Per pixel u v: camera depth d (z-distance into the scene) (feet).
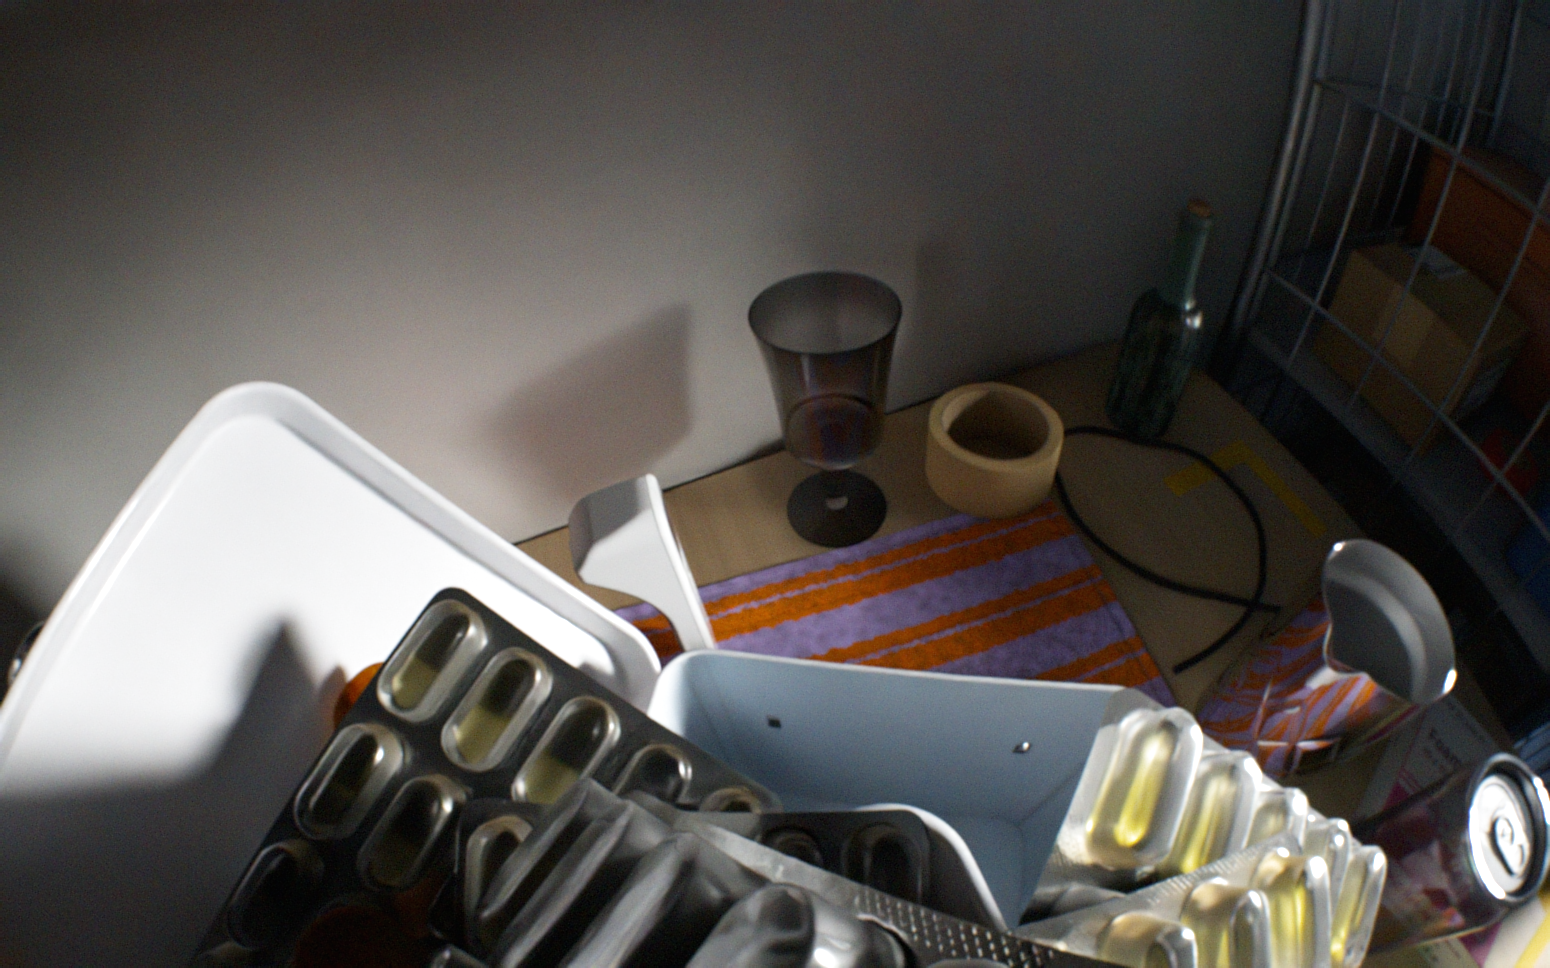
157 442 1.093
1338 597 0.767
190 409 1.079
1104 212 1.405
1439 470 1.088
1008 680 0.577
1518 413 1.093
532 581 0.674
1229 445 1.392
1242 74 1.131
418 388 1.256
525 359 1.293
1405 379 1.035
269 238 0.921
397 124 0.873
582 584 1.505
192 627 0.437
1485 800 0.332
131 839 0.342
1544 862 0.235
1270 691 0.749
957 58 1.035
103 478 1.085
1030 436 1.453
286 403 0.518
